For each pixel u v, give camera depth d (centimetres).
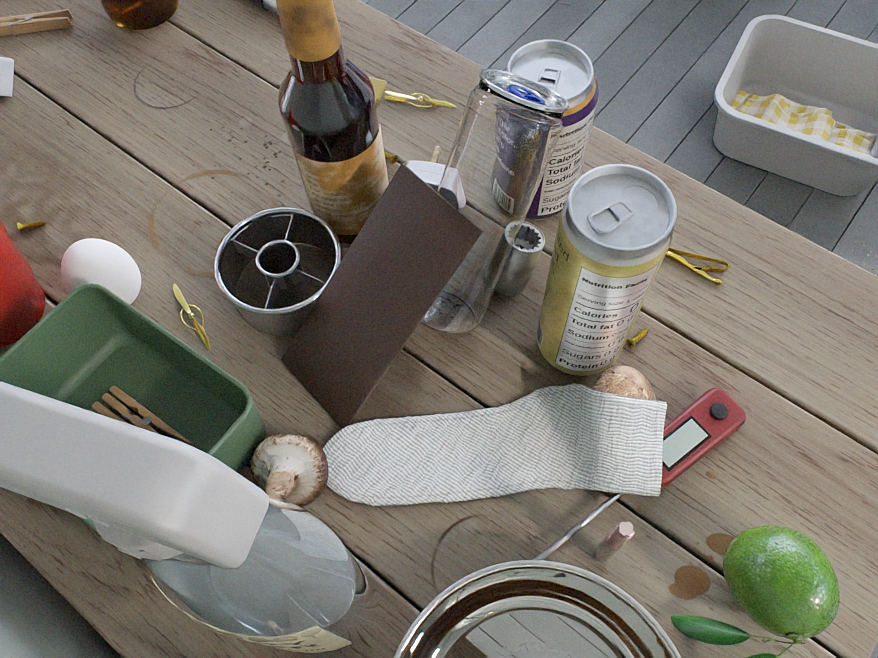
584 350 43.4
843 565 42.2
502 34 171.1
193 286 52.0
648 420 43.3
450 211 41.5
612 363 46.8
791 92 159.9
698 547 42.8
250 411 41.3
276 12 63.7
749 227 53.2
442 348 49.2
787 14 171.7
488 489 44.2
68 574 43.0
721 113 143.8
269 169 56.6
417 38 63.1
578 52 45.0
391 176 56.2
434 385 48.0
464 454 45.3
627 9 173.9
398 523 43.9
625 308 38.9
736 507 43.8
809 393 47.1
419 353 49.1
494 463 45.0
